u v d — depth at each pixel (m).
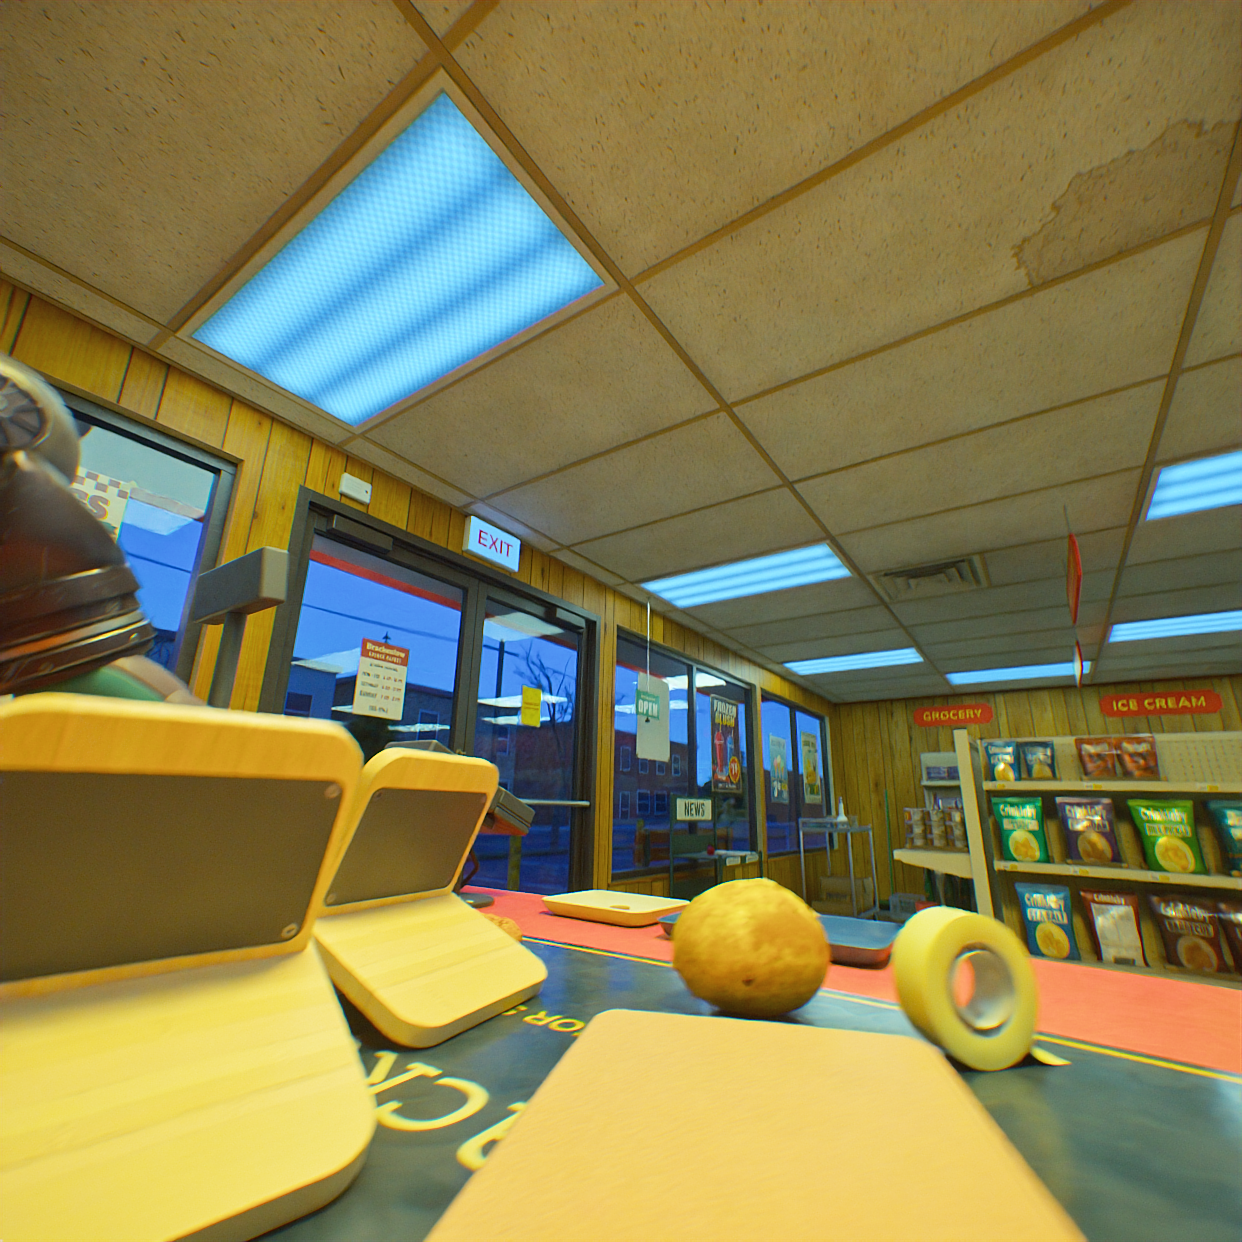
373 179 1.336
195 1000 0.186
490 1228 0.125
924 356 1.828
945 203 1.372
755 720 5.487
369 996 0.251
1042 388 1.957
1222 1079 0.243
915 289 1.594
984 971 0.261
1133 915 2.341
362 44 1.114
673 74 1.143
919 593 3.800
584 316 1.703
